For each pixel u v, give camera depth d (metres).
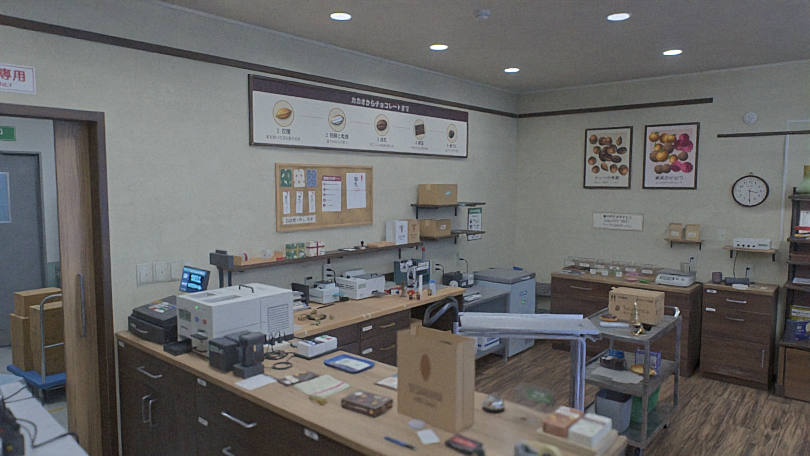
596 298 5.238
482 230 5.803
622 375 3.515
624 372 3.570
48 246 5.795
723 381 4.710
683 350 4.757
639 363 3.695
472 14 3.287
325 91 4.018
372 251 4.233
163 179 3.148
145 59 3.032
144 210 3.075
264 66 3.605
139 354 2.805
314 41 3.915
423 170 4.977
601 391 3.582
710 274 5.029
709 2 3.051
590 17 3.339
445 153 5.196
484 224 5.827
